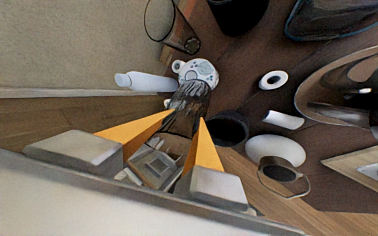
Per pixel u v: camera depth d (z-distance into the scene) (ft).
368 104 0.541
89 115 2.552
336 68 0.606
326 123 0.779
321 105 0.587
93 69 1.788
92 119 2.722
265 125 1.001
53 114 2.018
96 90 2.087
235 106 1.070
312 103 0.676
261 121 1.004
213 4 0.537
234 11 0.571
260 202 4.535
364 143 0.724
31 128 1.976
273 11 0.679
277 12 0.673
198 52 1.026
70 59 1.501
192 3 1.537
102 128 3.302
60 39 1.293
